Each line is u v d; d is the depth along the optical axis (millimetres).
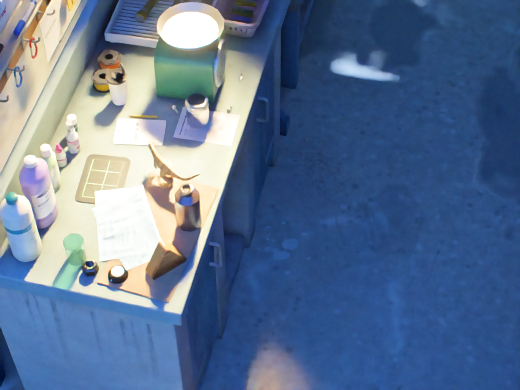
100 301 2924
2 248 3014
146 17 3539
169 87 3325
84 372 3337
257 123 3722
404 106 4470
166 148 3237
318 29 4759
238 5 3602
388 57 4648
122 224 3057
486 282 3929
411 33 4740
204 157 3214
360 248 4029
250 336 3799
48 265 2978
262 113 3786
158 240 3012
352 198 4175
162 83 3318
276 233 4075
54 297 2971
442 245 4034
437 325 3819
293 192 4196
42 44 3063
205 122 3269
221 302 3647
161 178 3161
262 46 3502
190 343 3263
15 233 2874
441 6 4848
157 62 3259
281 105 4479
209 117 3312
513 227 4082
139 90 3386
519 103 4477
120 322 3029
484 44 4695
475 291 3905
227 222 3934
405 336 3793
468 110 4454
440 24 4775
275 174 4252
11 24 2762
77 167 3195
